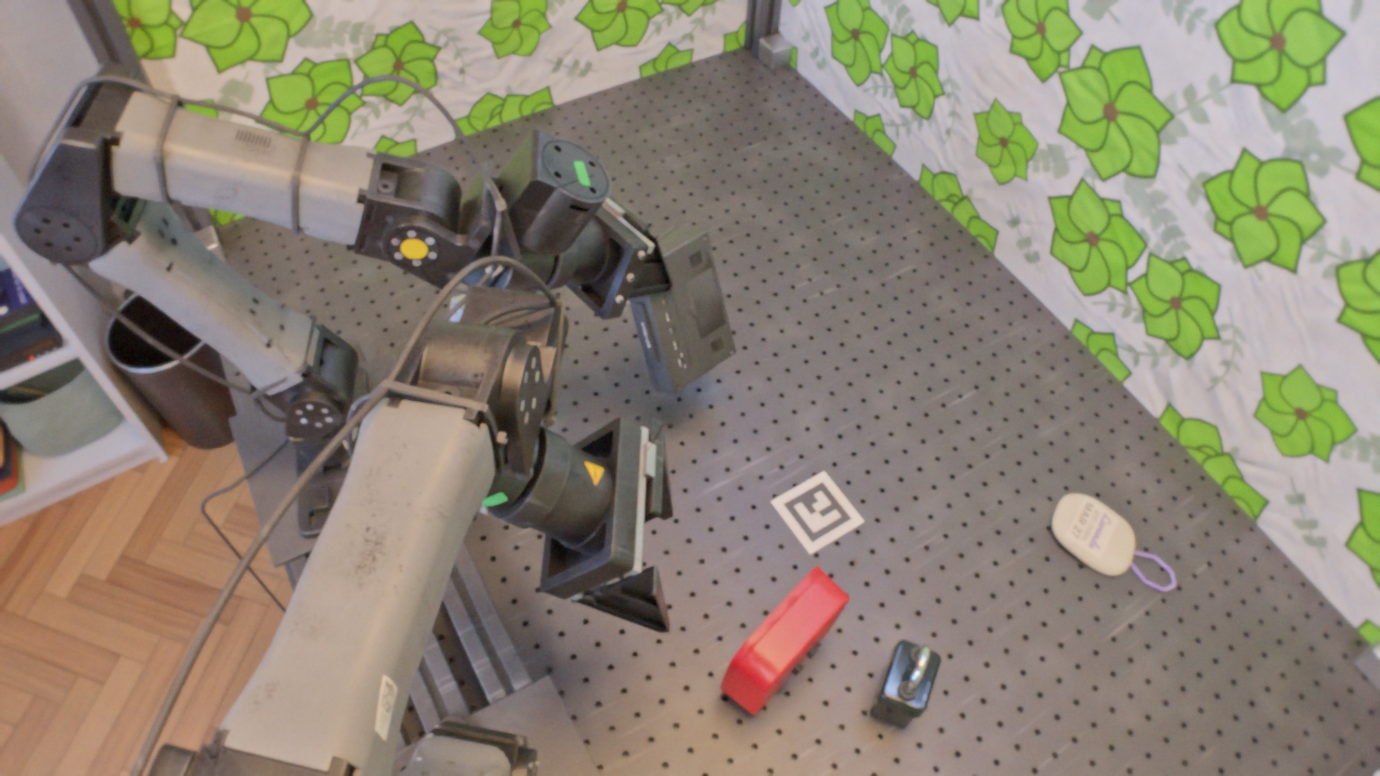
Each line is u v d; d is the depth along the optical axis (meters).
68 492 1.849
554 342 0.547
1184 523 0.897
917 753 0.755
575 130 1.256
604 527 0.542
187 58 0.954
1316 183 0.706
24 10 1.419
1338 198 0.693
